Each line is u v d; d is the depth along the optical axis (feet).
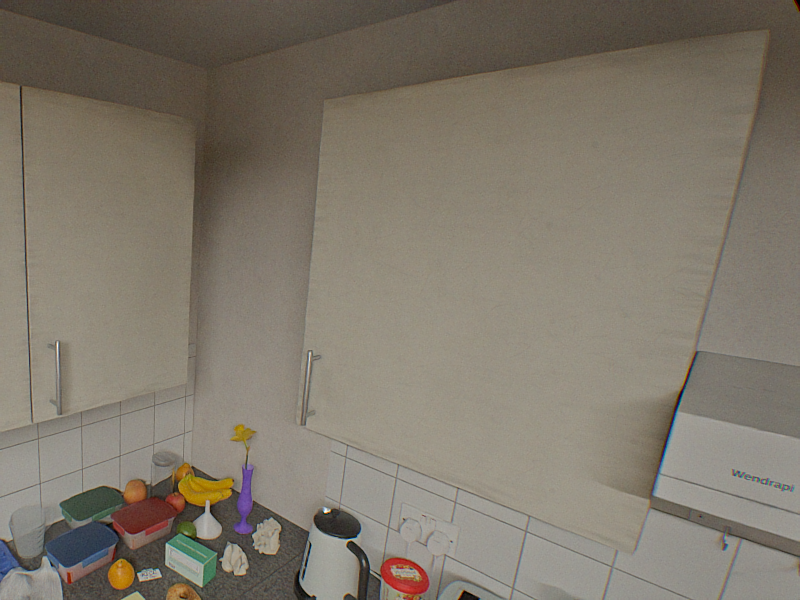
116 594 4.182
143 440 5.783
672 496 1.867
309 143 4.551
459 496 3.893
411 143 2.842
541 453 2.539
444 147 2.711
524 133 2.425
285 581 4.387
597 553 3.252
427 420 2.974
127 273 3.904
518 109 2.431
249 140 5.071
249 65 4.947
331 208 3.287
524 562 3.593
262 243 5.116
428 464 3.001
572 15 3.031
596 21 2.950
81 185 3.495
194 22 4.064
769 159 2.501
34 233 3.334
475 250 2.660
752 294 2.611
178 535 4.622
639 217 2.146
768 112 2.480
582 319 2.343
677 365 2.112
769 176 2.509
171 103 5.155
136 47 4.726
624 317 2.226
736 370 2.395
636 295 2.185
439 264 2.811
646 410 2.207
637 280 2.177
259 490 5.583
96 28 4.259
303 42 4.442
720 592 2.817
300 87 4.544
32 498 4.933
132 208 3.817
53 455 5.002
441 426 2.914
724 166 1.935
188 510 5.433
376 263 3.098
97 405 3.956
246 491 4.993
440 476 2.954
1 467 4.644
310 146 4.547
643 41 2.808
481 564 3.825
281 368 5.132
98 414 5.279
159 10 3.843
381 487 4.402
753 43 1.826
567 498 2.476
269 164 4.921
